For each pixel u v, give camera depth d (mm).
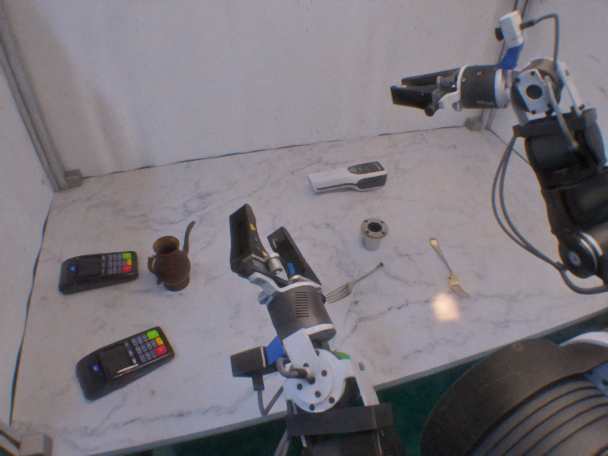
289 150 1249
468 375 200
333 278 891
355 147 1273
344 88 1178
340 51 1096
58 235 959
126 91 1005
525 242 514
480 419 182
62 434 624
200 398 687
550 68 437
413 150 1274
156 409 668
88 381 657
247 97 1114
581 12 940
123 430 638
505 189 1146
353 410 338
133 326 785
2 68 827
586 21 932
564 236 480
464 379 200
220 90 1079
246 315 815
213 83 1058
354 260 931
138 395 684
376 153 1252
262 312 822
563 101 1069
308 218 1028
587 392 177
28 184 919
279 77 1100
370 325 806
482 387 191
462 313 831
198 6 912
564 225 472
